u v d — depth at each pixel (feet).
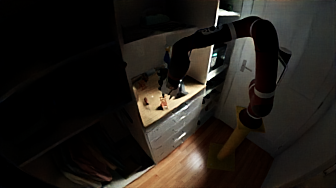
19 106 1.157
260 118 2.782
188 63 1.889
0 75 0.967
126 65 1.598
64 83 2.352
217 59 4.087
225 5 3.571
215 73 4.130
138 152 4.689
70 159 1.992
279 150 4.178
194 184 3.993
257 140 5.018
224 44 4.067
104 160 2.527
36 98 1.329
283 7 2.400
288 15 2.405
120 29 1.392
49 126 1.363
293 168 2.523
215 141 5.457
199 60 3.612
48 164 1.688
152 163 4.377
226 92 5.318
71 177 1.906
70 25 2.044
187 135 5.138
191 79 4.078
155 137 3.307
